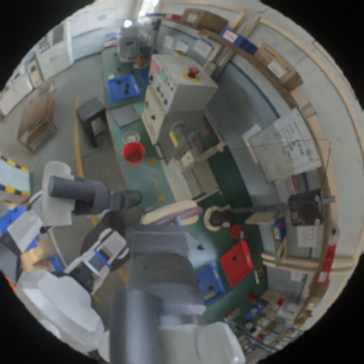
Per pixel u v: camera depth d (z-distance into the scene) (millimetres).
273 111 428
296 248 462
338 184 191
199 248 591
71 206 166
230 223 570
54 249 784
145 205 574
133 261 117
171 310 59
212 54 470
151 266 102
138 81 736
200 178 662
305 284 295
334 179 203
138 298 53
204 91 357
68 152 1102
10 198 369
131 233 173
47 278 105
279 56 138
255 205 774
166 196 614
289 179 481
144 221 241
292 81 180
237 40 198
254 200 772
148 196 588
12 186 381
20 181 542
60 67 972
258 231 756
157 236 174
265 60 198
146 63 828
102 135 1288
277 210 349
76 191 157
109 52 756
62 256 807
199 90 345
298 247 446
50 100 912
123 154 510
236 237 615
